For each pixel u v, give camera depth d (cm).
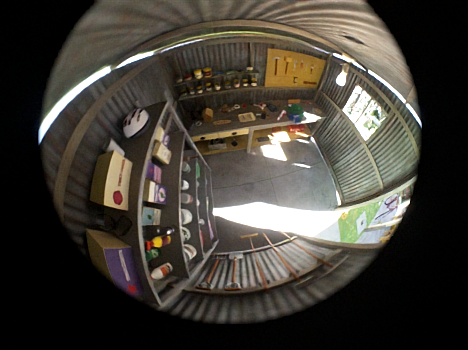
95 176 20.9
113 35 9.2
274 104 190.8
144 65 75.8
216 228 140.6
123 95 57.2
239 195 177.9
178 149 93.0
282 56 125.2
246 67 145.1
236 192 181.9
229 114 179.5
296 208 146.9
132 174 37.4
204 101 186.4
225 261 78.6
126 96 60.5
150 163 67.6
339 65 101.6
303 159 207.5
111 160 27.2
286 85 169.1
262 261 67.2
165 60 113.7
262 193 176.0
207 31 75.4
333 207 123.8
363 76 59.3
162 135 88.0
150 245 27.0
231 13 30.4
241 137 232.3
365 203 49.9
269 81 161.6
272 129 236.3
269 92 186.5
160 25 24.8
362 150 88.2
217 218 152.7
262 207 159.6
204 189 141.8
